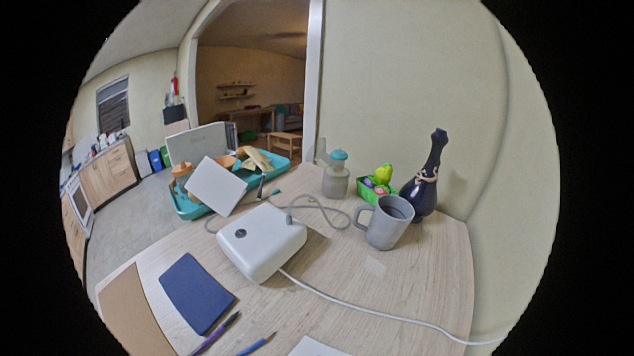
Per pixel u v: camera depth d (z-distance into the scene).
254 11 1.118
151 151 1.930
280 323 0.157
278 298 0.194
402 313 0.158
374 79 0.386
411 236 0.308
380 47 0.317
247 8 0.993
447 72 0.234
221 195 0.345
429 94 0.305
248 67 3.036
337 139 0.562
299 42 2.656
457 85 0.232
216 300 0.162
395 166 0.469
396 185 0.492
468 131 0.268
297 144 3.292
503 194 0.168
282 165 0.588
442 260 0.234
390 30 0.263
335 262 0.260
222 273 0.216
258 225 0.256
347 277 0.232
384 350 0.107
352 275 0.235
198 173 0.335
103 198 0.827
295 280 0.209
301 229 0.261
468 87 0.209
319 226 0.340
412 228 0.331
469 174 0.307
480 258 0.188
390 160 0.472
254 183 0.452
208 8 0.579
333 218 0.364
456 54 0.179
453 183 0.355
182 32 0.966
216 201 0.337
